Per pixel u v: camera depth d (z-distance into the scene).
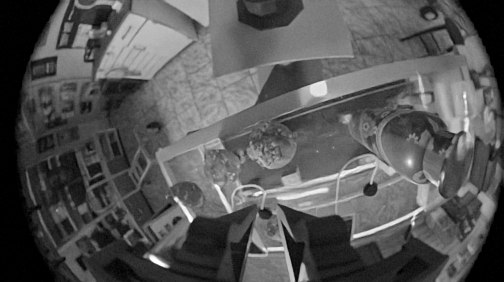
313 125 0.699
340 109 0.641
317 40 0.314
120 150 2.032
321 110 0.669
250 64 0.380
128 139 1.984
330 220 0.055
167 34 0.875
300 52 0.336
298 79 1.088
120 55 0.745
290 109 0.289
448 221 0.481
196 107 1.414
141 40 0.752
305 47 0.329
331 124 0.672
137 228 1.838
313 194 1.324
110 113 2.070
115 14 0.428
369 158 0.579
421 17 0.440
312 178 0.770
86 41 0.441
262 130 0.293
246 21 0.336
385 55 0.809
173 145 0.402
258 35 0.349
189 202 0.339
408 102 0.354
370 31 0.784
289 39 0.333
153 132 1.509
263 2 0.249
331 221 0.054
